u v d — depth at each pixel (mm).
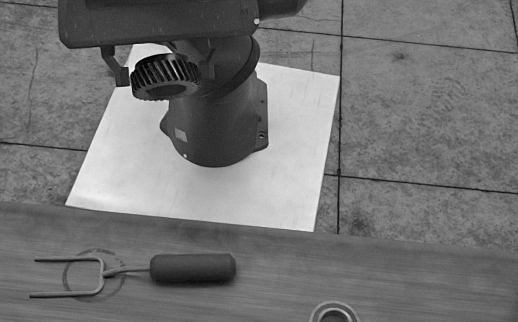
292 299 963
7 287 950
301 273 987
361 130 2344
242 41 1134
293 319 946
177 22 776
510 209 2192
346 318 941
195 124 1223
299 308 956
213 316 942
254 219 1217
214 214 1219
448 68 2536
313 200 1247
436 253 1019
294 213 1229
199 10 775
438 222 2149
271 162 1291
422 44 2601
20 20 2555
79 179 1245
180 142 1276
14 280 956
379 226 2129
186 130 1248
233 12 781
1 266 968
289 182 1267
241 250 1003
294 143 1319
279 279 980
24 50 2469
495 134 2367
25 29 2530
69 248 990
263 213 1225
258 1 1022
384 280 988
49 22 2557
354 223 2130
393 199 2189
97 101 2353
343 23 2642
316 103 1381
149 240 1004
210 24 782
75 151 2228
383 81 2480
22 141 2239
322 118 1359
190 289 963
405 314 960
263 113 1346
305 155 1304
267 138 1310
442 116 2400
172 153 1290
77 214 1023
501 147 2336
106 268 975
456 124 2383
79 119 2304
